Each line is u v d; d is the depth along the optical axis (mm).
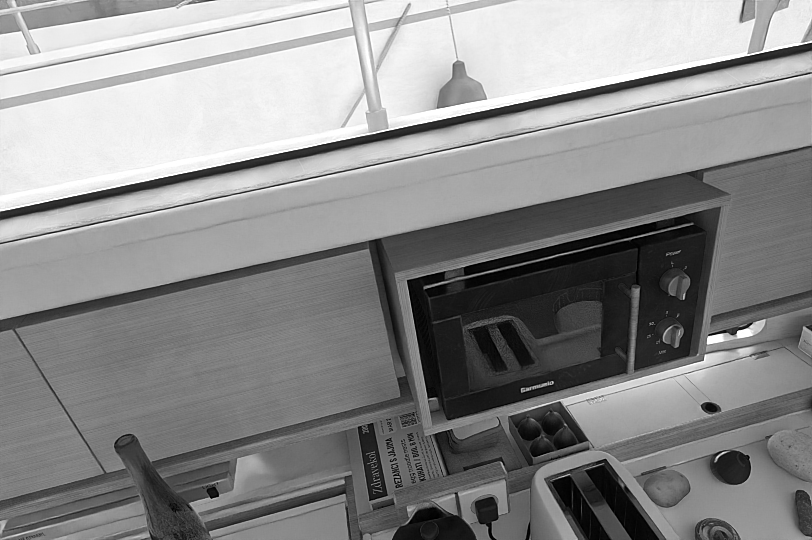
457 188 495
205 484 906
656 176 528
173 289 780
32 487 876
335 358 882
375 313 858
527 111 479
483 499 897
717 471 926
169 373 830
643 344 874
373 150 468
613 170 513
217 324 808
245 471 1125
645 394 1147
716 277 854
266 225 487
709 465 979
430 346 847
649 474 981
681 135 498
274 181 457
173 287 792
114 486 916
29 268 474
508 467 1016
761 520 876
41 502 881
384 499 966
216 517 1048
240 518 1063
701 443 1023
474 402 856
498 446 1063
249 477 1109
